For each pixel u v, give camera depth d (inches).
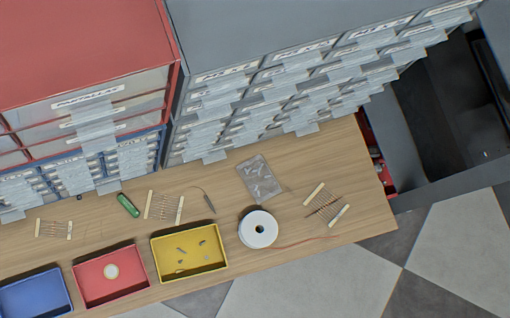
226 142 42.82
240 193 45.51
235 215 45.21
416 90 43.37
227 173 45.80
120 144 34.36
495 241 76.16
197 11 26.63
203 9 26.64
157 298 44.09
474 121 40.42
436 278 75.32
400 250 75.98
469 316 74.46
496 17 31.28
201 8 26.65
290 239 44.87
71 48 23.94
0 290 44.14
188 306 74.75
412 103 44.39
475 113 40.52
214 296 74.97
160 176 45.77
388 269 75.54
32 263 44.58
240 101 32.90
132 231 45.00
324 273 75.46
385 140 46.25
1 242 44.87
